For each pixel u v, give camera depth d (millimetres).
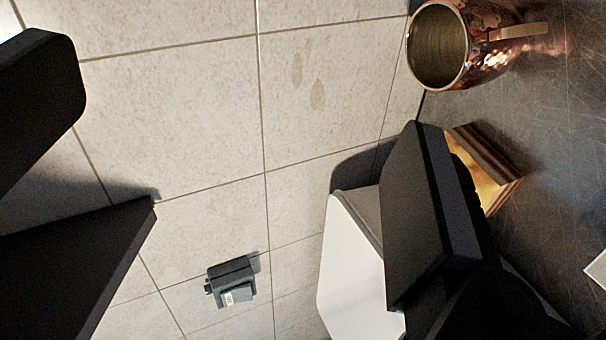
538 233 385
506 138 392
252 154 454
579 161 322
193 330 694
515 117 375
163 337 661
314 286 806
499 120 395
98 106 326
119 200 408
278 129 446
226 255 575
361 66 438
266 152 463
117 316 553
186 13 308
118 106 335
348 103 470
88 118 329
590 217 325
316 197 579
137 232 378
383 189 84
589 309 348
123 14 285
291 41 373
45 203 366
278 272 688
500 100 386
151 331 628
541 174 363
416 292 58
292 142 472
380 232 452
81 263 344
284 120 441
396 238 69
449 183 61
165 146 389
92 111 327
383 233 77
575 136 320
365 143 543
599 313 338
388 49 439
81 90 80
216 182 459
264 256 627
